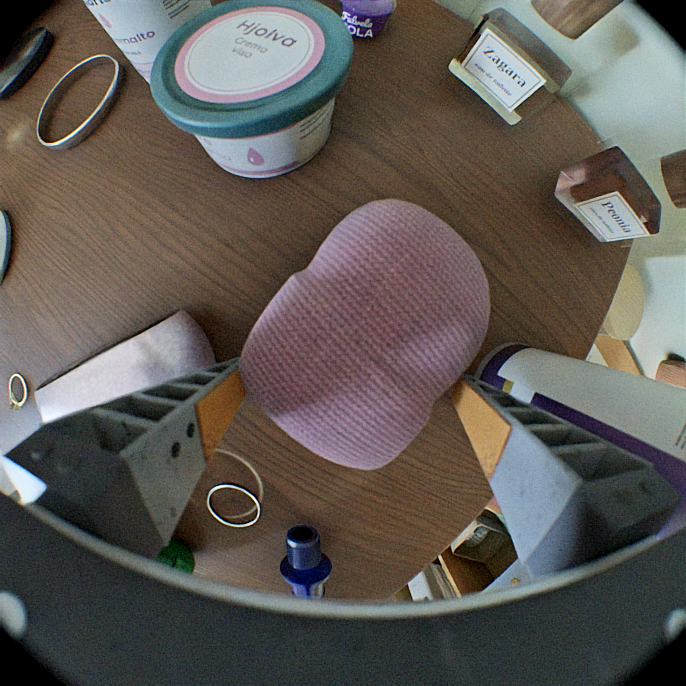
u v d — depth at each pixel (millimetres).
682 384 210
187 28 56
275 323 79
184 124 65
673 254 154
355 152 118
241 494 136
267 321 82
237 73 63
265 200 118
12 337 109
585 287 140
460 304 76
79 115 96
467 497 150
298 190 119
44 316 111
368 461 85
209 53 61
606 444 50
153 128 105
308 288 78
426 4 105
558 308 139
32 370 114
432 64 113
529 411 72
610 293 143
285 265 123
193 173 112
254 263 122
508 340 138
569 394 79
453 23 109
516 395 105
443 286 74
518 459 59
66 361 117
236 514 137
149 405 61
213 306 122
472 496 150
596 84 100
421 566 156
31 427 118
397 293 74
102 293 115
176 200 113
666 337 238
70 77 84
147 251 115
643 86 73
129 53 68
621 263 141
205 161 112
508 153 124
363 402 76
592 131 137
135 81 98
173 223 115
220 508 136
